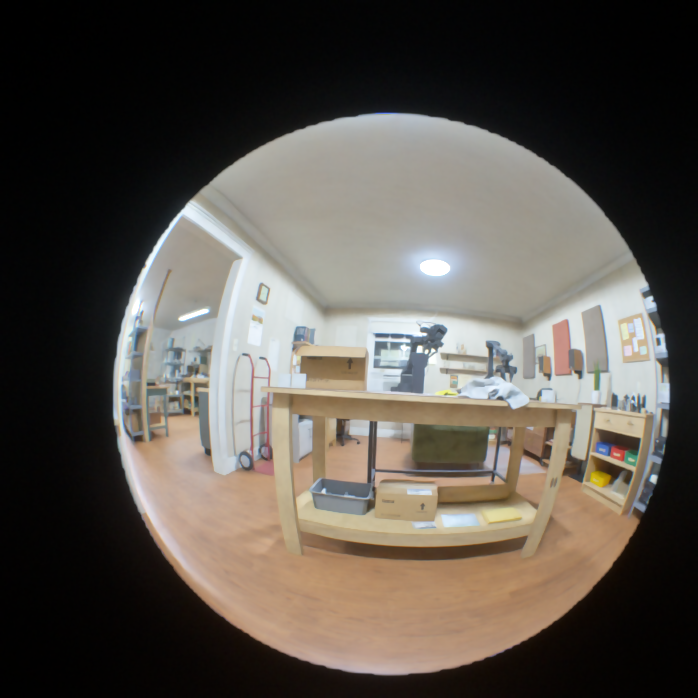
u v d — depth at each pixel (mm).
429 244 2315
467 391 975
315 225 1911
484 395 956
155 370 4313
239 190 910
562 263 1906
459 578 889
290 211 1571
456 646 356
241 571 682
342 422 3924
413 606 696
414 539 1008
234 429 2077
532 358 4005
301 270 2999
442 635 463
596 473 1604
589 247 1262
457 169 1005
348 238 2242
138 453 1142
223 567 632
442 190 1335
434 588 827
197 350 4721
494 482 2298
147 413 1735
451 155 832
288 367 3342
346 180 1236
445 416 991
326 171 1069
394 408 1001
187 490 1218
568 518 1237
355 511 1165
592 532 877
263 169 756
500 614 519
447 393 1289
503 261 2376
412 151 852
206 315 4392
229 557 747
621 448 1270
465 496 1314
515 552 1030
